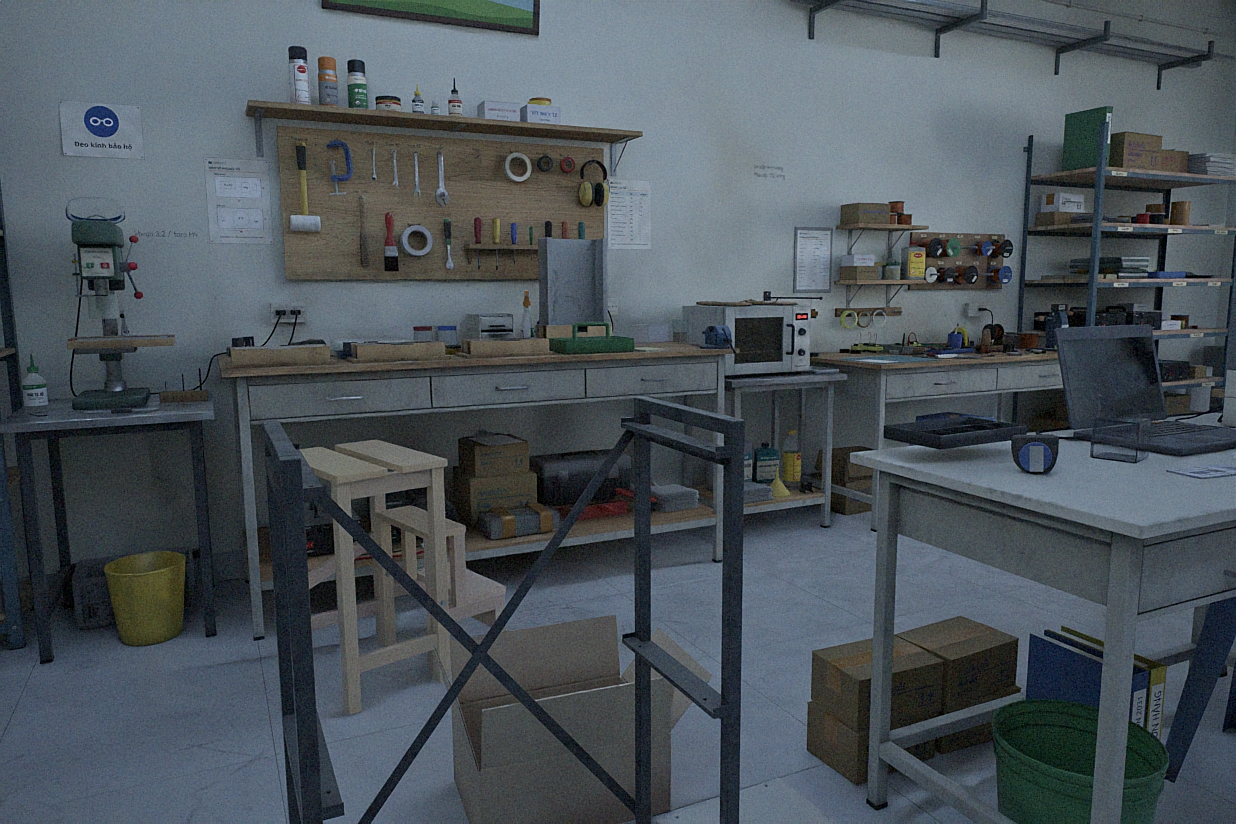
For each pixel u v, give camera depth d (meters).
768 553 3.509
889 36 4.256
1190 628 2.714
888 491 1.688
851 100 4.205
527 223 3.540
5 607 2.594
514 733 1.617
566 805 1.694
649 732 1.510
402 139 3.285
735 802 1.256
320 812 0.991
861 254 4.188
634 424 1.413
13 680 2.410
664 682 1.704
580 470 3.522
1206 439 1.743
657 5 3.701
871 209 4.147
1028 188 4.766
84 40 2.838
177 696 2.308
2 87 2.759
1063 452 1.708
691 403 3.936
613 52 3.641
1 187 2.790
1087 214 4.520
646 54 3.708
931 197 4.503
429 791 1.863
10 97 2.771
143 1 2.895
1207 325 5.669
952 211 4.578
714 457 1.172
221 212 3.072
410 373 2.775
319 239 3.200
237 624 2.803
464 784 1.777
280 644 1.219
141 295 2.837
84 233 2.591
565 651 1.974
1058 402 4.801
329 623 2.524
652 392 3.171
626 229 3.766
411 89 3.305
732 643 1.218
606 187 3.594
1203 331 4.919
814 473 4.263
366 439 3.396
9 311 2.835
